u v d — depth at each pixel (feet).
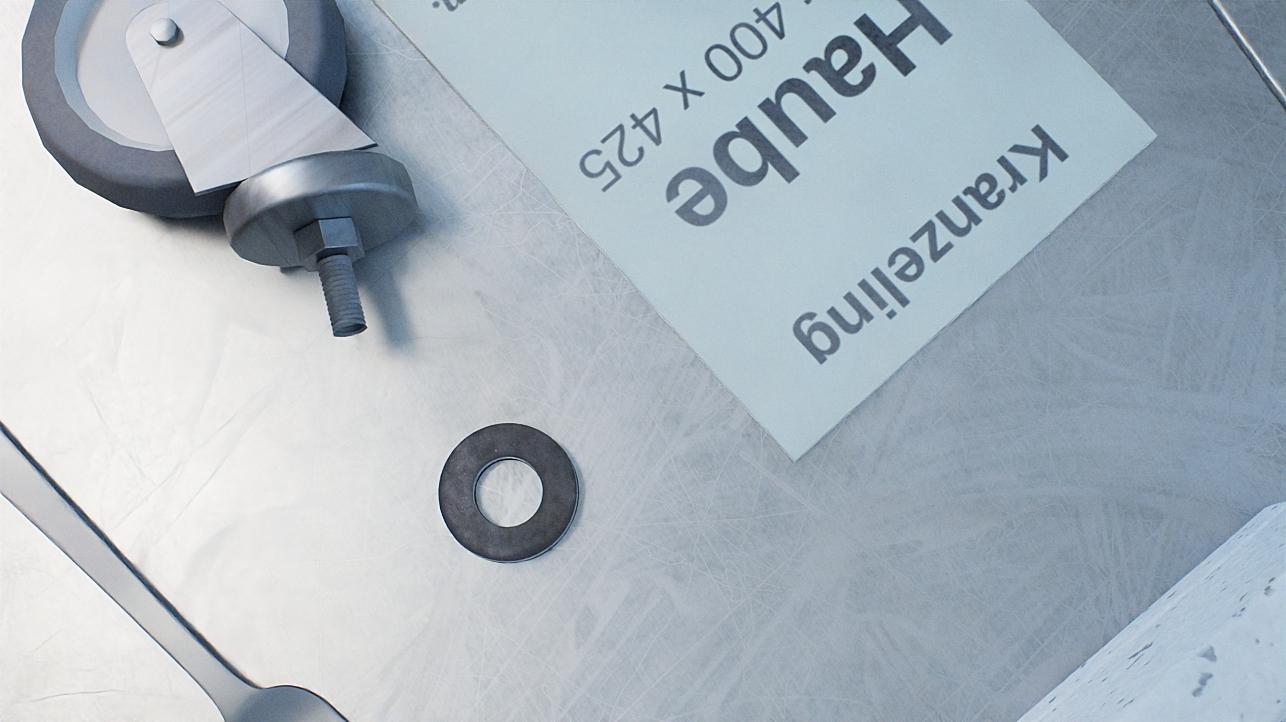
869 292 1.717
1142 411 1.707
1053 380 1.713
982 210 1.731
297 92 1.624
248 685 1.648
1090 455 1.700
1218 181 1.748
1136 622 1.639
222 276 1.737
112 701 1.664
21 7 1.789
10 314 1.731
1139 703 1.342
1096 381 1.713
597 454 1.703
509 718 1.659
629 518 1.692
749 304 1.715
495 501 1.696
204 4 1.652
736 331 1.711
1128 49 1.773
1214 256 1.735
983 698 1.659
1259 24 1.777
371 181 1.595
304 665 1.669
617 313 1.728
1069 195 1.733
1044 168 1.738
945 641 1.669
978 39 1.762
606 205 1.734
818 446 1.703
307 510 1.695
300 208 1.589
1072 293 1.729
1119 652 1.570
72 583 1.684
